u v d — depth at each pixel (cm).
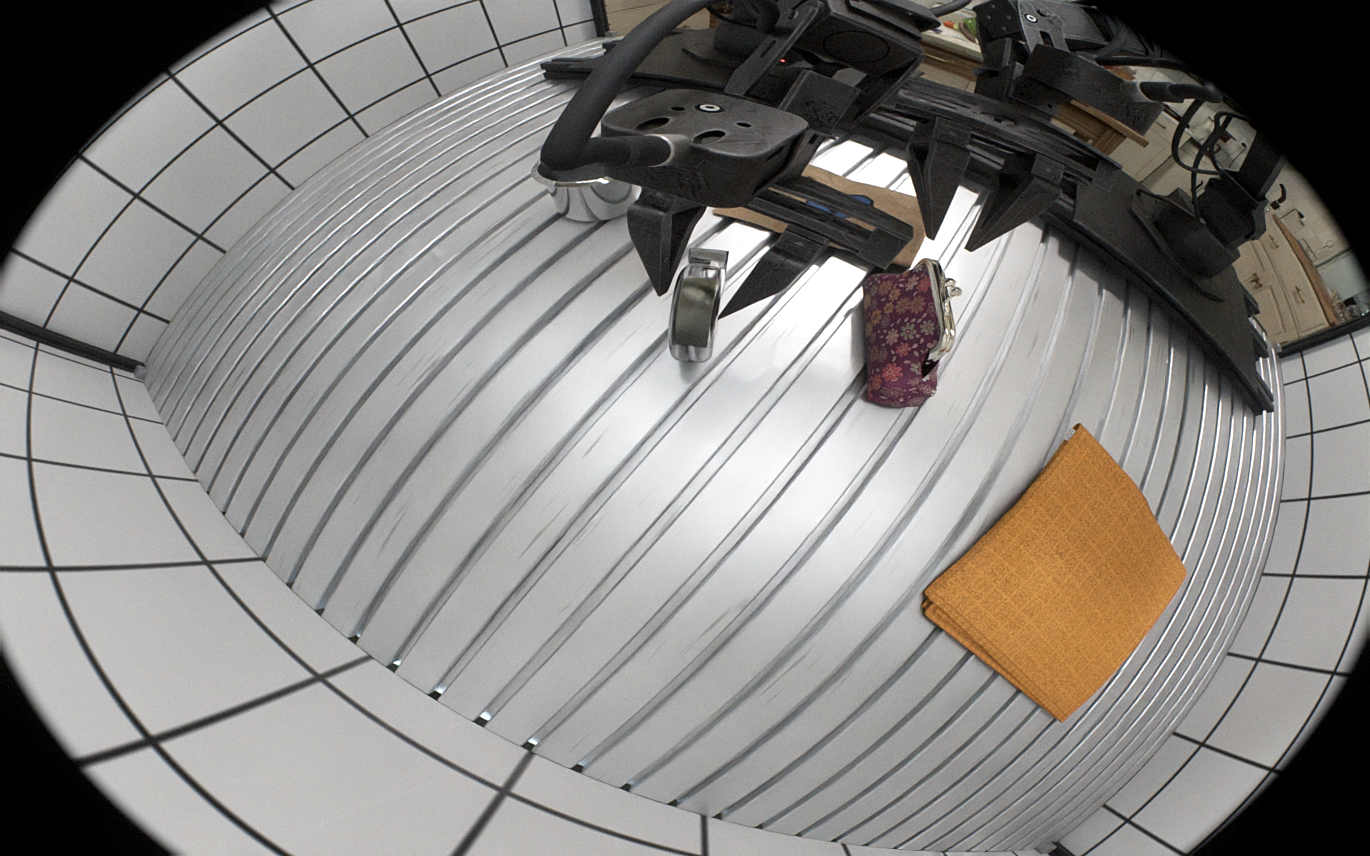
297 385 31.2
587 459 29.1
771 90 11.5
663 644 27.0
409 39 22.7
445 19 21.7
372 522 29.5
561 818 18.4
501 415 29.7
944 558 27.5
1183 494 27.2
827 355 29.9
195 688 11.3
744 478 28.7
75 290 14.3
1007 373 29.5
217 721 10.5
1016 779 23.1
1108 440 28.4
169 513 22.3
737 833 22.3
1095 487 26.6
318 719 16.6
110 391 24.1
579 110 5.1
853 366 29.8
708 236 32.9
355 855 7.3
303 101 22.9
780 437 29.0
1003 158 34.4
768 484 28.6
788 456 28.8
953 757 24.5
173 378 32.1
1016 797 22.5
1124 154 97.5
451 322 31.1
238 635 18.3
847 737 25.3
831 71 11.6
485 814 15.9
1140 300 30.8
